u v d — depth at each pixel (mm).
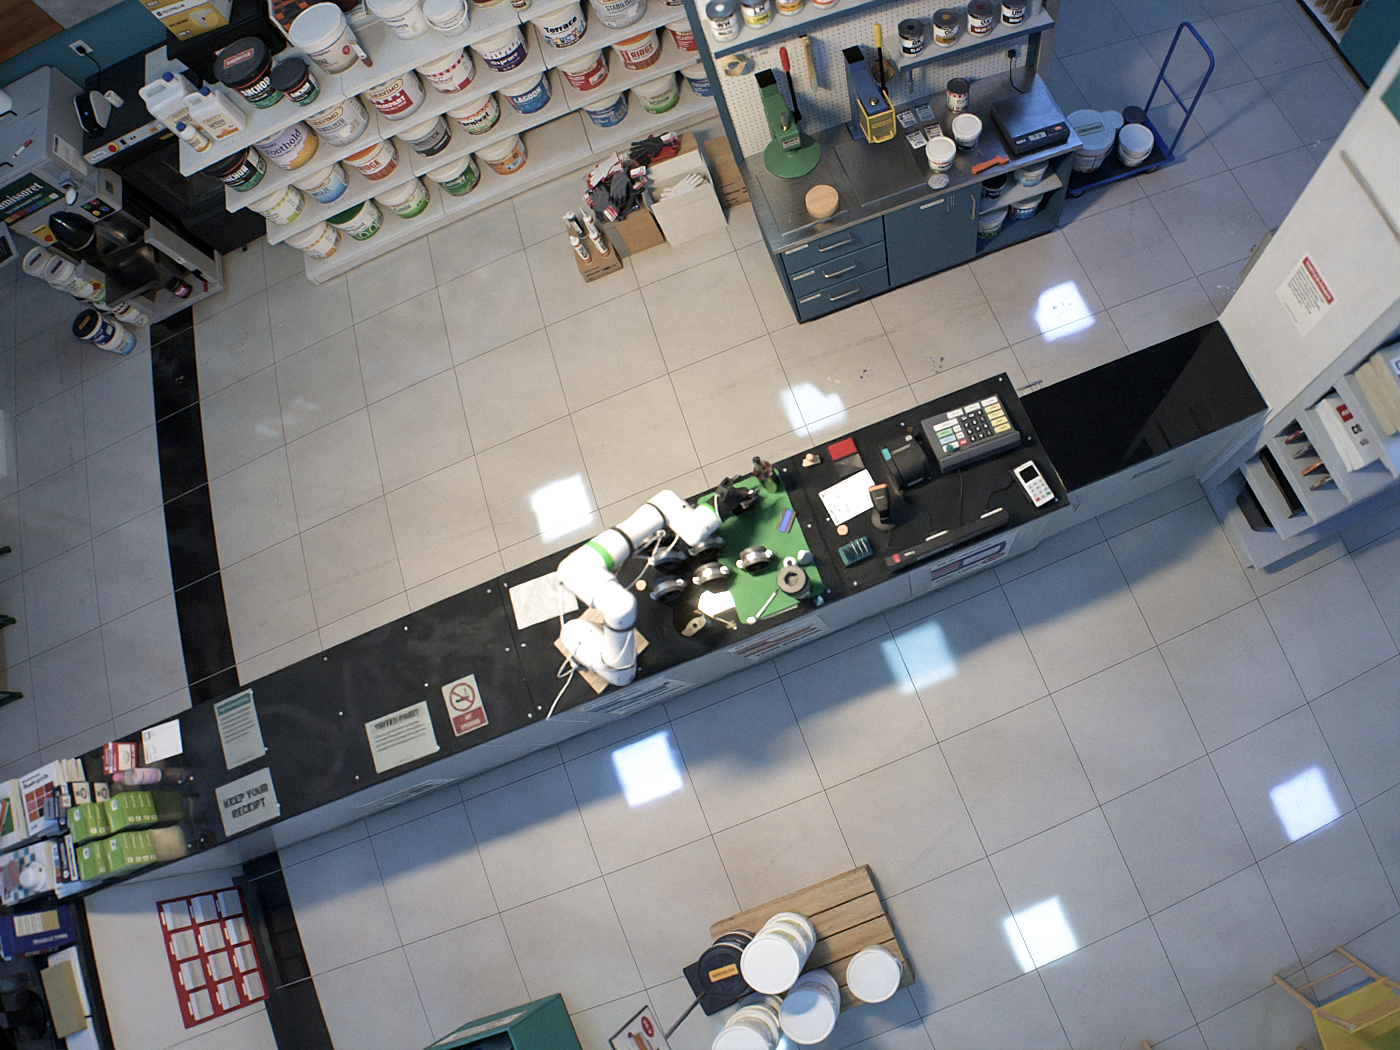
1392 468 2702
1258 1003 3606
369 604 4146
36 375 4558
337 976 3618
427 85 4054
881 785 3912
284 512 4287
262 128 3595
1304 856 3793
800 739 3971
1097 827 3850
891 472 3139
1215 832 3834
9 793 2766
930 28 3490
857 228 3837
